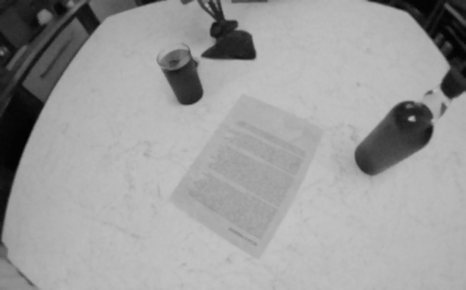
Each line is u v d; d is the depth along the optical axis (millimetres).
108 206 373
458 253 196
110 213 365
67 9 1014
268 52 509
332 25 549
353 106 399
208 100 458
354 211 304
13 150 975
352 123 381
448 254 206
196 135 419
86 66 646
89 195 390
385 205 294
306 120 400
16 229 368
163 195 370
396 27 533
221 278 289
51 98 606
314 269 273
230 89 464
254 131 404
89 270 310
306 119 401
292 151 373
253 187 354
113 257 322
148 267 309
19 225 373
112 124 473
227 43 465
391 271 236
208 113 441
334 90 425
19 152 1033
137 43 639
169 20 682
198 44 568
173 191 370
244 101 441
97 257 323
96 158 433
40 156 475
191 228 335
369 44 491
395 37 503
